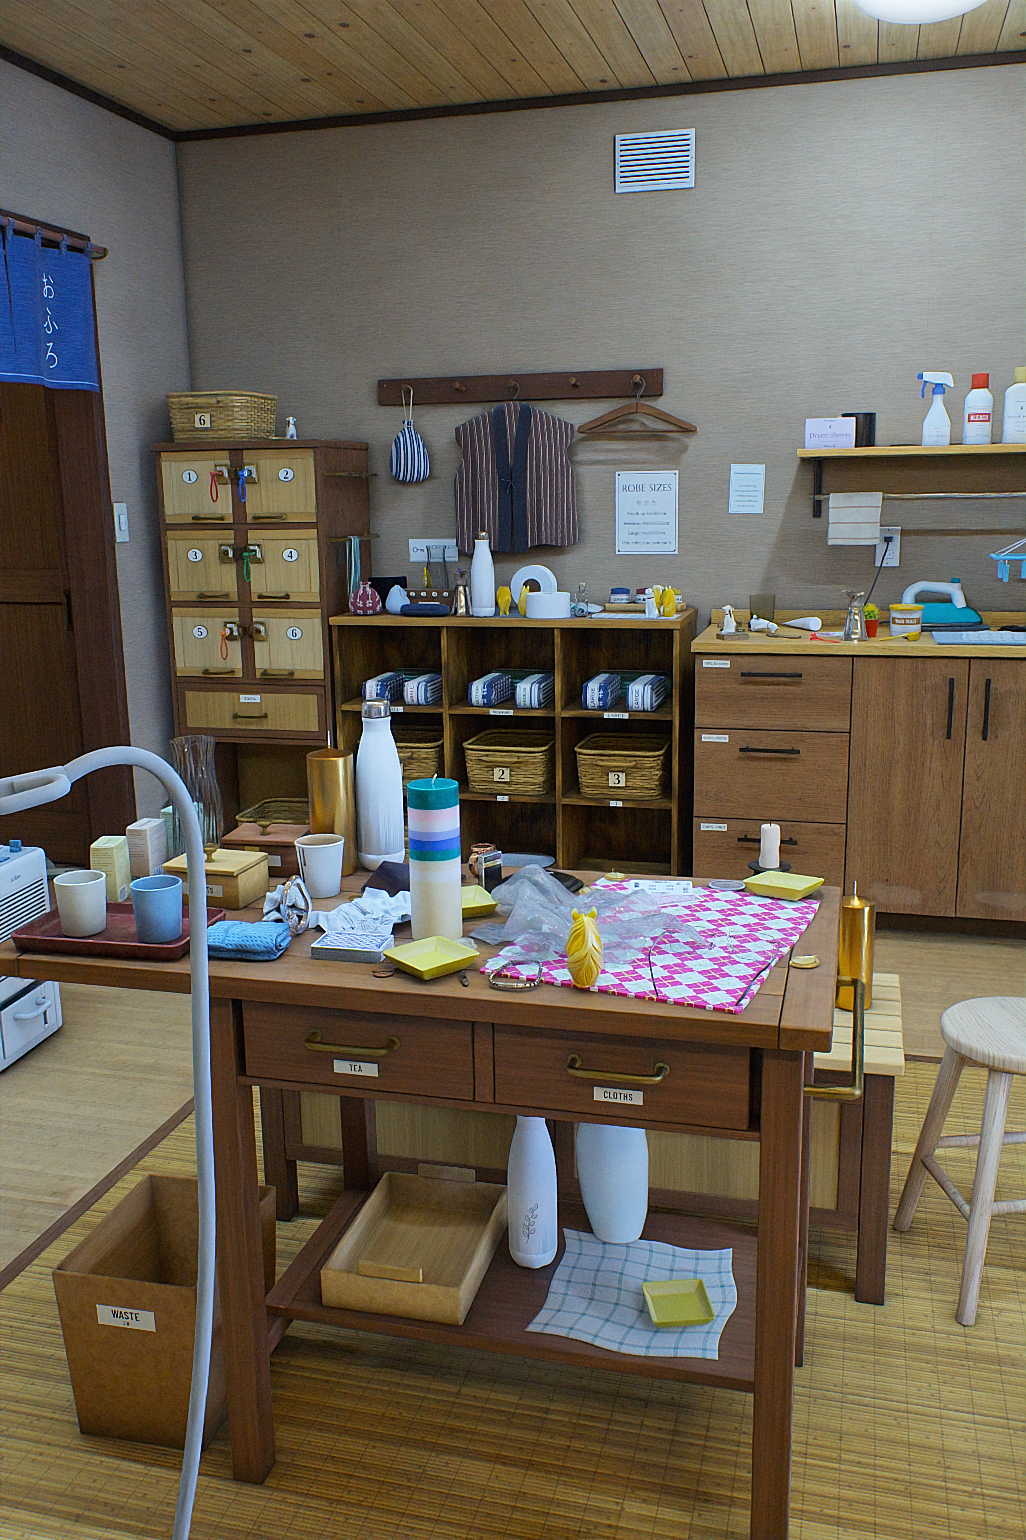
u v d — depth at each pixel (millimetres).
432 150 4100
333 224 4230
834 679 3635
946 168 3736
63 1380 1942
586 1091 1487
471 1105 1532
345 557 4202
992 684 3528
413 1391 1904
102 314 3946
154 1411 1789
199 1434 444
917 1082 2850
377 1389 1909
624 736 4309
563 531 4167
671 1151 2123
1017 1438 1790
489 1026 1505
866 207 3811
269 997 1535
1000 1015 2141
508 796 4046
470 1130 2212
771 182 3864
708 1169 2112
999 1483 1711
